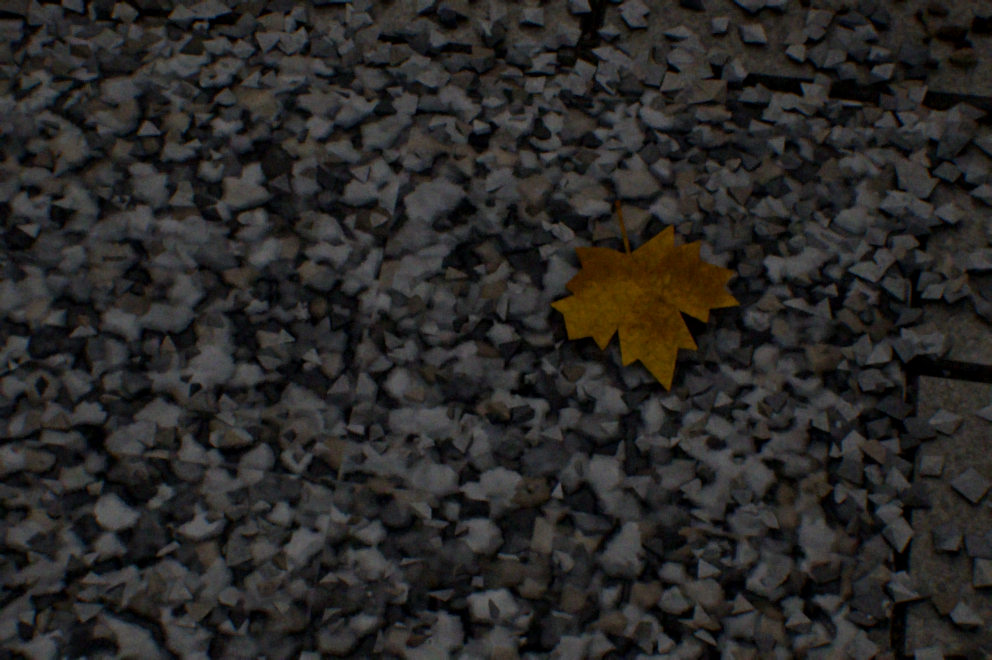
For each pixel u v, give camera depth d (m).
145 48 1.334
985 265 1.263
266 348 1.218
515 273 1.245
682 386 1.211
